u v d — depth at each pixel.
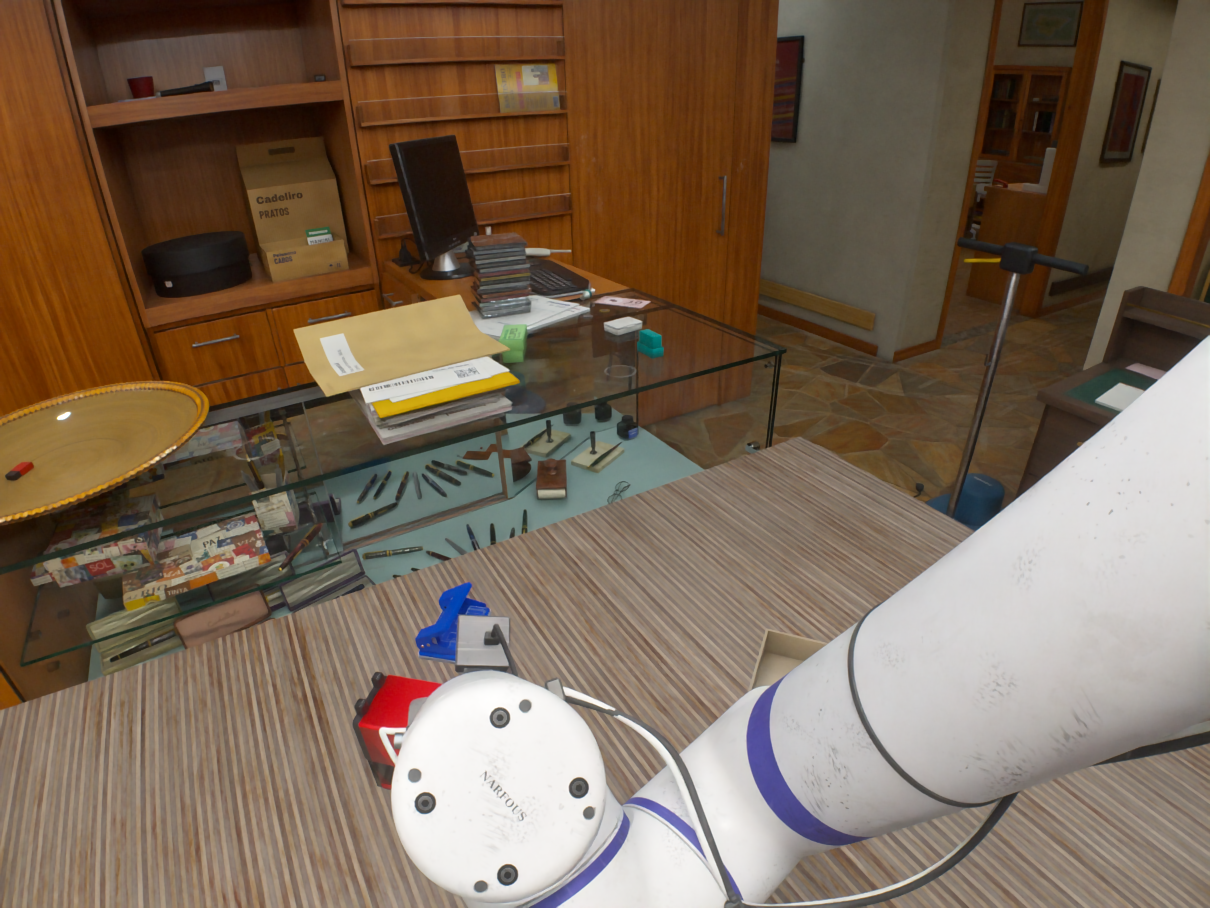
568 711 0.297
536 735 0.287
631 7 2.323
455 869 0.264
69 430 1.072
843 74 3.629
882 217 3.714
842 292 4.139
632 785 0.701
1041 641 0.194
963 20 3.064
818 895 0.585
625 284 2.850
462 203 2.059
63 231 1.698
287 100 1.907
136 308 1.928
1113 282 2.730
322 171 2.362
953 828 0.632
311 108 2.522
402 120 2.067
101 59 2.074
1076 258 4.731
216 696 0.814
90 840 0.627
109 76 2.111
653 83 2.505
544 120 2.354
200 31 2.202
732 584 0.992
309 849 0.635
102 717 0.777
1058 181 4.266
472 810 0.272
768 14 2.622
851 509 1.156
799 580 0.994
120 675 0.842
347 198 2.331
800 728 0.306
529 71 2.238
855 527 1.108
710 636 0.898
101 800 0.671
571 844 0.277
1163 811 0.617
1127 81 4.116
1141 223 2.552
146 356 1.982
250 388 2.223
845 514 1.143
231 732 0.765
